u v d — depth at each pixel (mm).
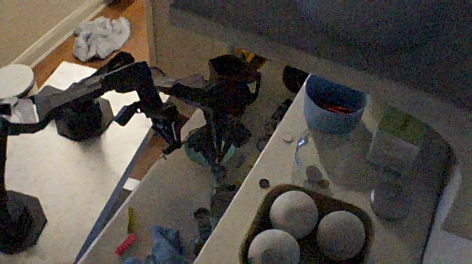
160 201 1286
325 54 312
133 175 2454
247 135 1138
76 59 3064
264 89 1602
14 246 1264
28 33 2883
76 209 1376
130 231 1218
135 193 1299
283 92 1596
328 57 310
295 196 659
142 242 1198
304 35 325
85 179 1451
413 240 695
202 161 1378
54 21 3075
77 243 1299
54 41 3123
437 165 797
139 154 1577
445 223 434
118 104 1677
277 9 345
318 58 313
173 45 2408
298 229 647
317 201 698
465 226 423
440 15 315
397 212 713
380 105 892
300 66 325
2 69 2328
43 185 1426
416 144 710
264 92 1592
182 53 2409
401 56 315
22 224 1271
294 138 827
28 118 1069
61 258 1263
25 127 1061
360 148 817
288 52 322
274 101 1414
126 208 1265
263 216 696
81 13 3279
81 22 3318
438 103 291
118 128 1600
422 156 810
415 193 756
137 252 1178
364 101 843
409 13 294
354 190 756
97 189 1429
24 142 1539
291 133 834
